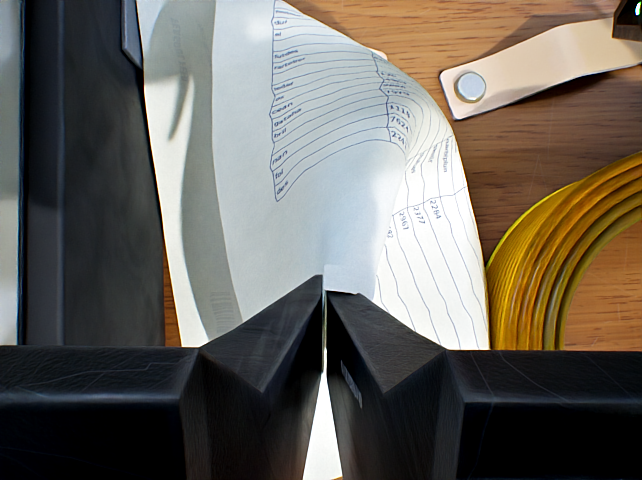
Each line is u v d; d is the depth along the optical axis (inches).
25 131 6.38
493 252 9.61
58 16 6.52
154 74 9.28
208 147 10.01
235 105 7.65
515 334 7.50
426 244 7.99
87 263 6.70
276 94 7.42
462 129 10.15
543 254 7.63
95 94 7.30
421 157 7.54
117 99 8.08
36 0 6.55
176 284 9.79
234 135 7.24
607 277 9.70
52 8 6.53
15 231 5.88
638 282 9.67
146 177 9.14
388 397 2.19
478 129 10.14
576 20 10.39
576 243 7.68
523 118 10.15
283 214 5.71
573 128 10.10
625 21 8.01
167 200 9.72
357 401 2.87
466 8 10.49
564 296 7.57
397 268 7.93
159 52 9.33
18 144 6.08
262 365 2.56
